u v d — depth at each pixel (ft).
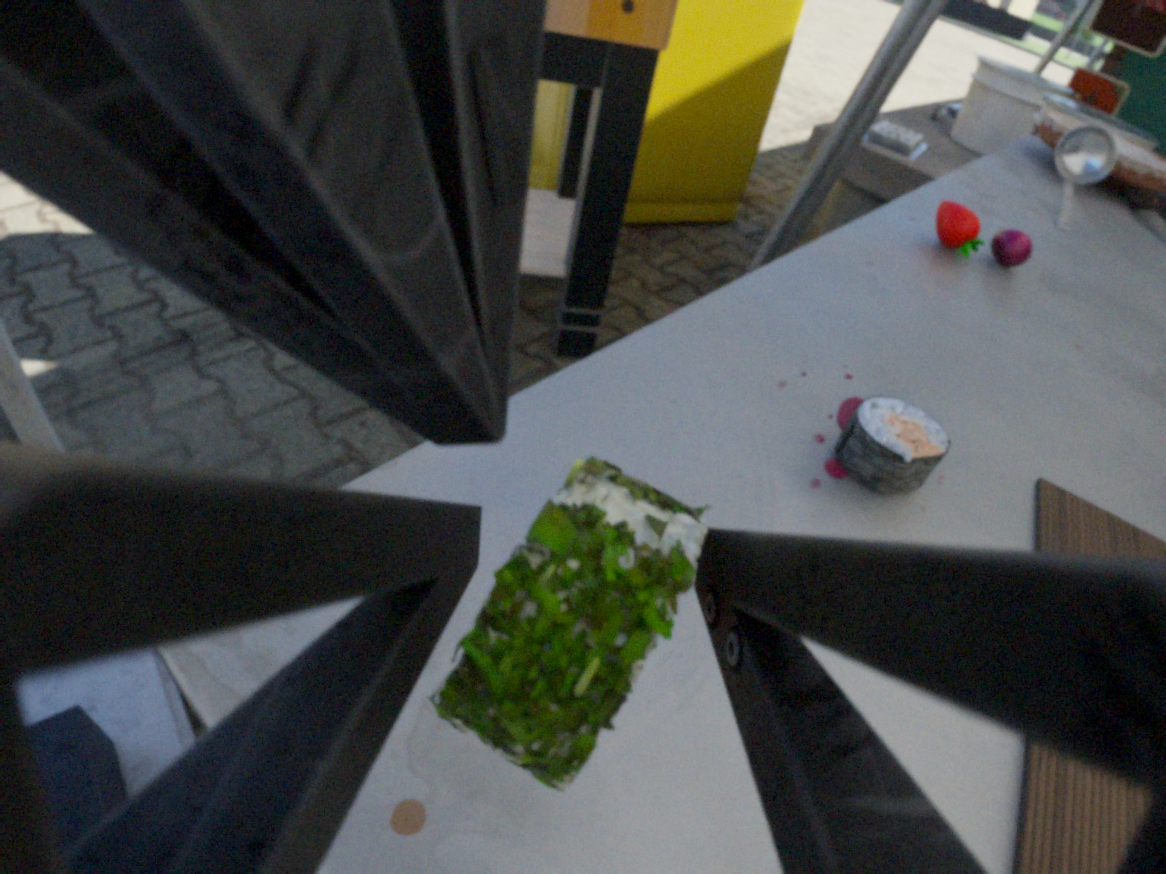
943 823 0.177
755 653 0.240
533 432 0.948
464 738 0.616
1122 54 6.975
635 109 4.128
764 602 0.229
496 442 0.229
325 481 4.134
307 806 0.170
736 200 8.092
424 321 0.176
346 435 4.460
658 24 3.737
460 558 0.293
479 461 0.888
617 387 1.060
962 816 0.631
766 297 1.382
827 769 0.193
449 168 0.179
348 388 0.223
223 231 0.172
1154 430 1.295
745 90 7.053
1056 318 1.623
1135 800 0.651
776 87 7.175
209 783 0.170
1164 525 1.055
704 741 0.654
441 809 0.565
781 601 0.214
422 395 0.211
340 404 4.671
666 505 0.291
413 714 0.624
